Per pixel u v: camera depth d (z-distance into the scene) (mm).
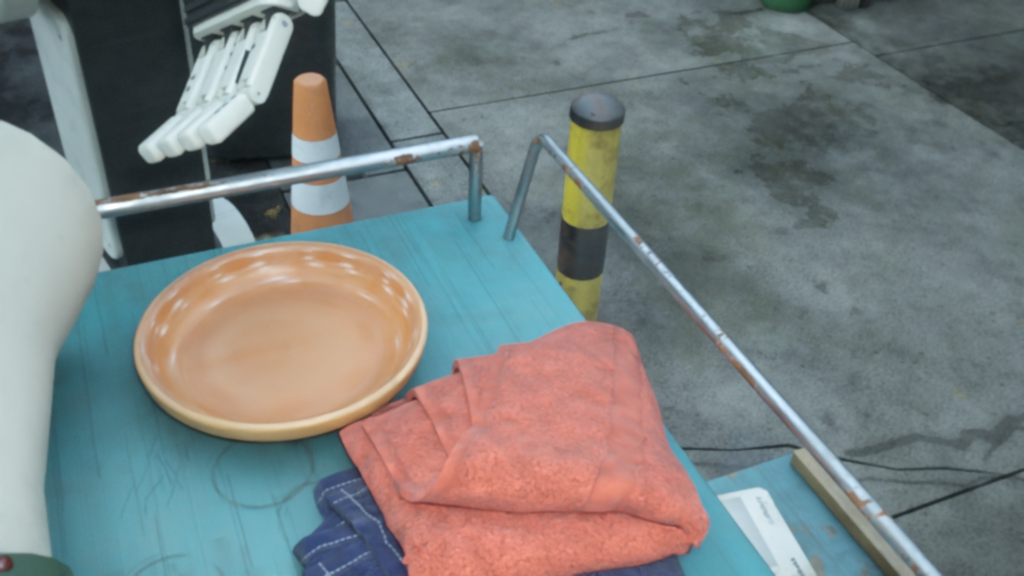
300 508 493
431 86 2847
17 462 401
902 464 1791
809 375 1964
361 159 630
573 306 627
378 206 2357
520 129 2677
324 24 2293
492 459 422
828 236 2346
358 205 2357
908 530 1675
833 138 2716
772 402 454
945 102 2913
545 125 2700
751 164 2589
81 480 501
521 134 2656
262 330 580
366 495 477
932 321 2115
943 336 2078
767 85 2949
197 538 477
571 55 3049
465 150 655
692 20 3298
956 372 1992
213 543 475
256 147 2457
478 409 464
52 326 471
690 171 2548
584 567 423
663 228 2341
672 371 1954
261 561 468
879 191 2513
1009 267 2281
